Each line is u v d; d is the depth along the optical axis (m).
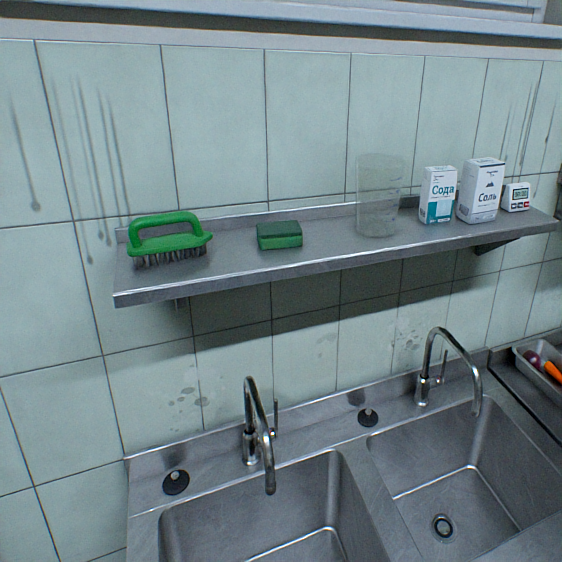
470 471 1.583
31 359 0.931
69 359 0.965
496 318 1.559
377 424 1.341
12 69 0.737
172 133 0.879
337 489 1.303
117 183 0.871
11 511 1.045
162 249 0.830
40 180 0.814
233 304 1.087
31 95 0.761
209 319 1.074
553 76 1.244
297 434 1.290
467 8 1.187
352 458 1.232
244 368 1.175
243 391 1.112
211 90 0.880
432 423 1.419
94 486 1.117
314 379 1.299
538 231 1.167
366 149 1.079
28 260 0.857
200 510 1.131
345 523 1.276
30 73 0.749
